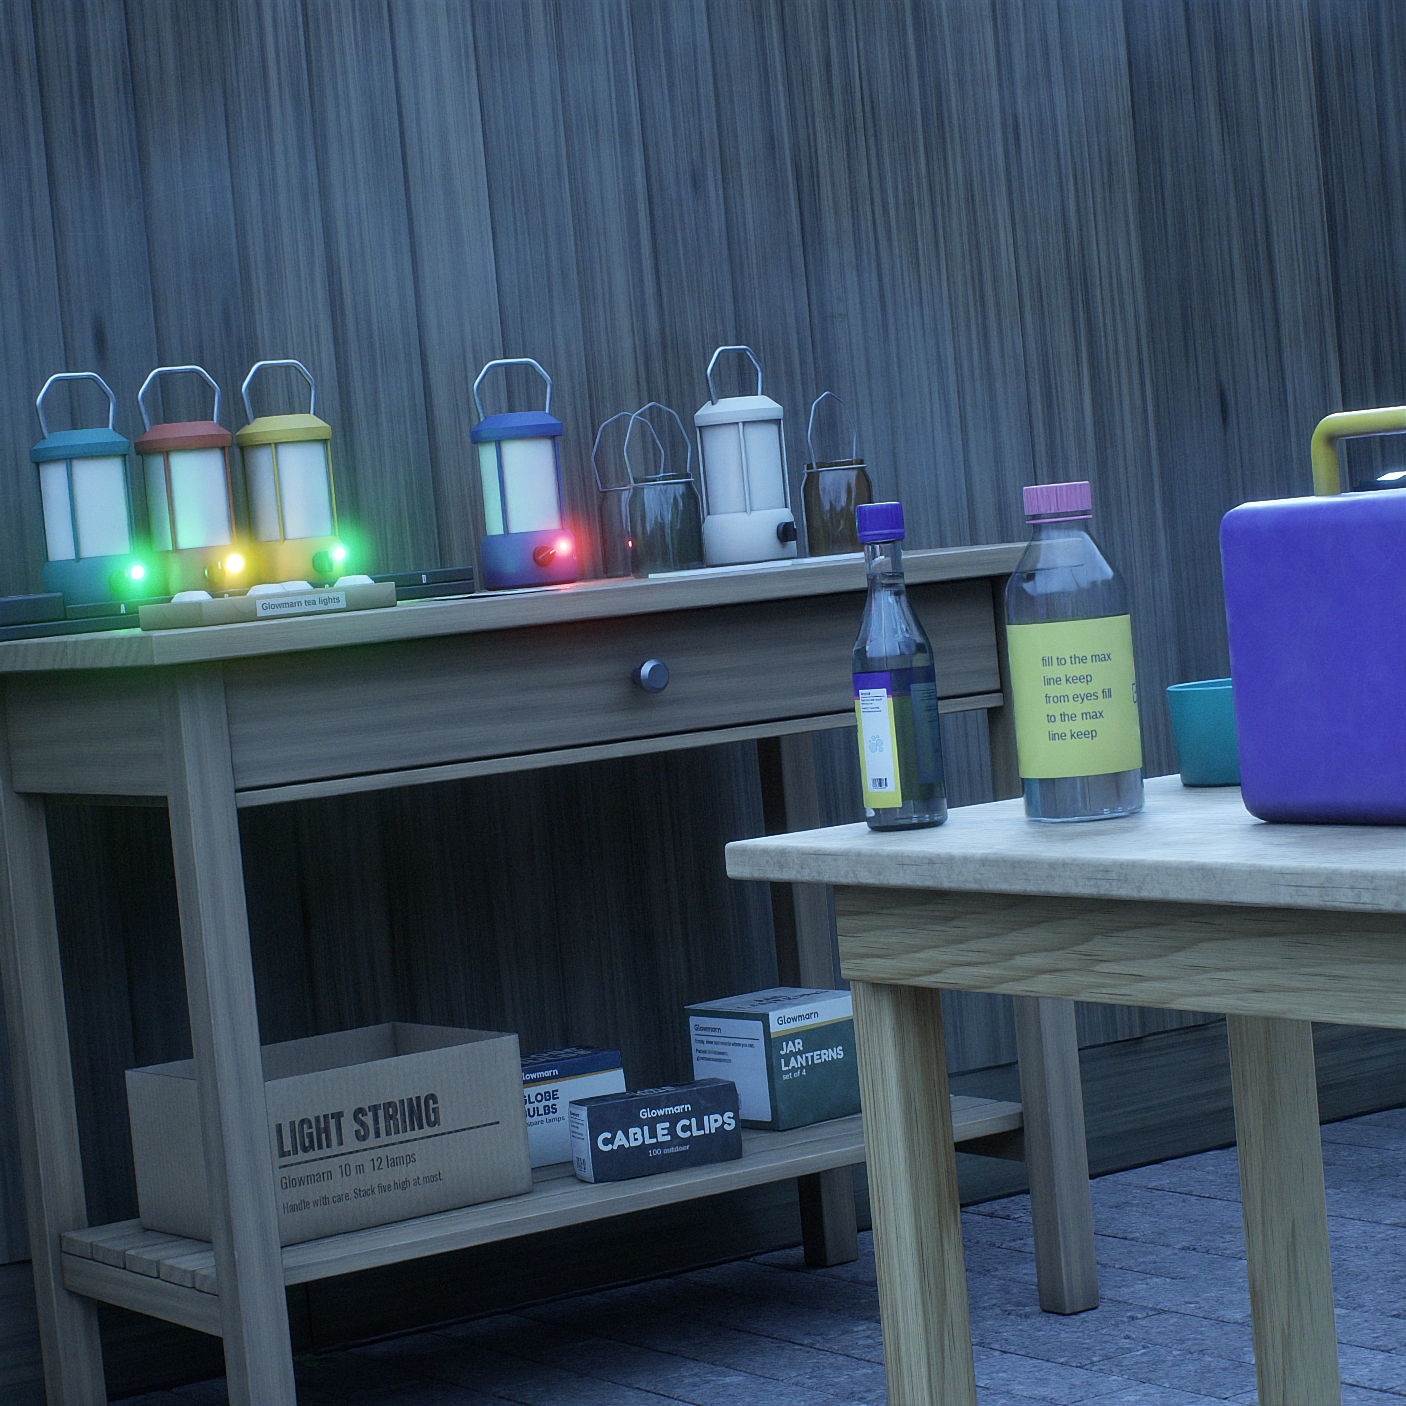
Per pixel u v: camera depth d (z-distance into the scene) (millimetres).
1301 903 1740
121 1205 3610
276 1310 3108
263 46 3715
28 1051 3420
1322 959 1791
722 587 3329
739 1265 3988
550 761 3280
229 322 3685
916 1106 2139
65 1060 3439
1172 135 4383
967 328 4212
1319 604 1890
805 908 3912
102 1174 3601
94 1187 3597
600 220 3937
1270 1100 2296
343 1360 3693
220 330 3681
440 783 3815
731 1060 3674
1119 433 4335
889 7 4153
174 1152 3345
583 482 3914
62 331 3594
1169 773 4367
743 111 4041
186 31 3664
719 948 4014
